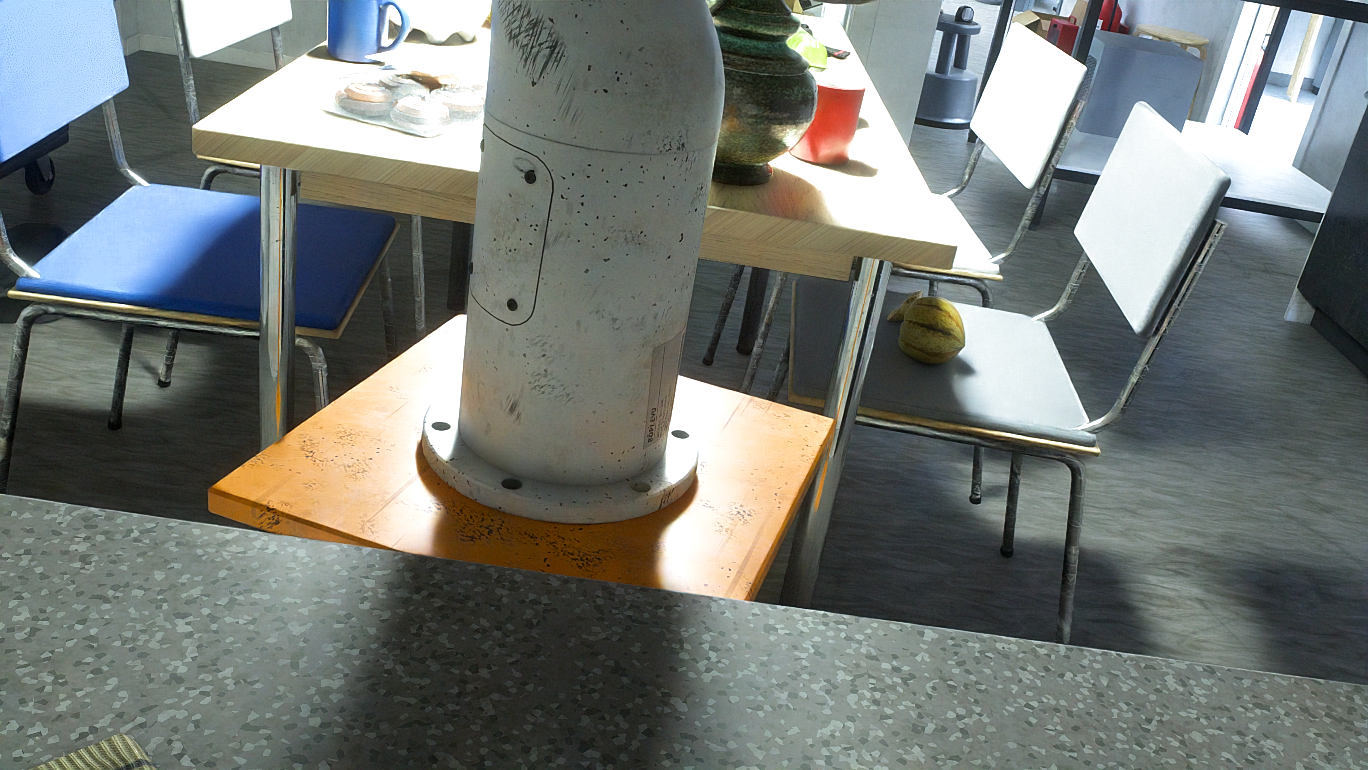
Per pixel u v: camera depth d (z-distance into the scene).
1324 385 3.171
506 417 0.511
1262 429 2.850
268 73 4.320
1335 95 4.582
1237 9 5.481
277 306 1.381
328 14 1.565
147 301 1.522
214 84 4.090
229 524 1.895
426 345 0.640
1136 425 2.759
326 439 0.540
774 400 2.061
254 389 2.285
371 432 0.552
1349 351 3.376
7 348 2.278
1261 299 3.749
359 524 0.486
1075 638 1.972
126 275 1.561
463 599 0.344
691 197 0.485
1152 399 2.908
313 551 0.353
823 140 1.462
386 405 0.576
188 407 2.190
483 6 1.743
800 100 1.296
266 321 1.390
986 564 2.133
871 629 0.361
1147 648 1.978
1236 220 4.581
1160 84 4.357
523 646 0.330
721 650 0.341
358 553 0.356
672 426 0.580
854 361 1.395
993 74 2.384
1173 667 0.367
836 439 1.439
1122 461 2.582
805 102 1.303
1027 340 1.845
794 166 1.457
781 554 2.062
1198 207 1.451
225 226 1.759
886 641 0.357
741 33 1.279
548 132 0.456
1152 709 0.347
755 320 2.741
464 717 0.302
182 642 0.310
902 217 1.338
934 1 4.223
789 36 1.298
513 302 0.488
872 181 1.451
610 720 0.309
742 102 1.270
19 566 0.326
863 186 1.426
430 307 2.740
